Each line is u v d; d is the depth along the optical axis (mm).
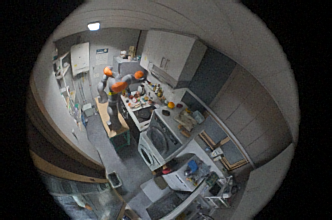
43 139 190
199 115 991
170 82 1148
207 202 781
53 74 279
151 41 1102
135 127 1632
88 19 204
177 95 1508
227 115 942
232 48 378
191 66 962
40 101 141
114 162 1609
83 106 1870
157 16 350
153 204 1202
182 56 844
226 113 947
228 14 74
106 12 195
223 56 729
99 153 1600
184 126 887
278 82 140
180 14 235
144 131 1535
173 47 876
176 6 156
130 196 1212
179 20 338
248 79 601
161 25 647
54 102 341
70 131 590
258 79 496
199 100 1199
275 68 99
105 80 1306
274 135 408
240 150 892
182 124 896
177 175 1104
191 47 717
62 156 397
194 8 133
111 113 1089
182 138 807
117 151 1798
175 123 906
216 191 922
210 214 590
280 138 315
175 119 928
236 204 435
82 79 1503
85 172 731
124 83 921
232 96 827
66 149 462
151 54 1210
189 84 1261
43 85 160
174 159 1984
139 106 1728
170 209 777
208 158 1202
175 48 863
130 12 273
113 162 1600
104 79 1276
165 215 653
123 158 1743
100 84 1364
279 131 339
